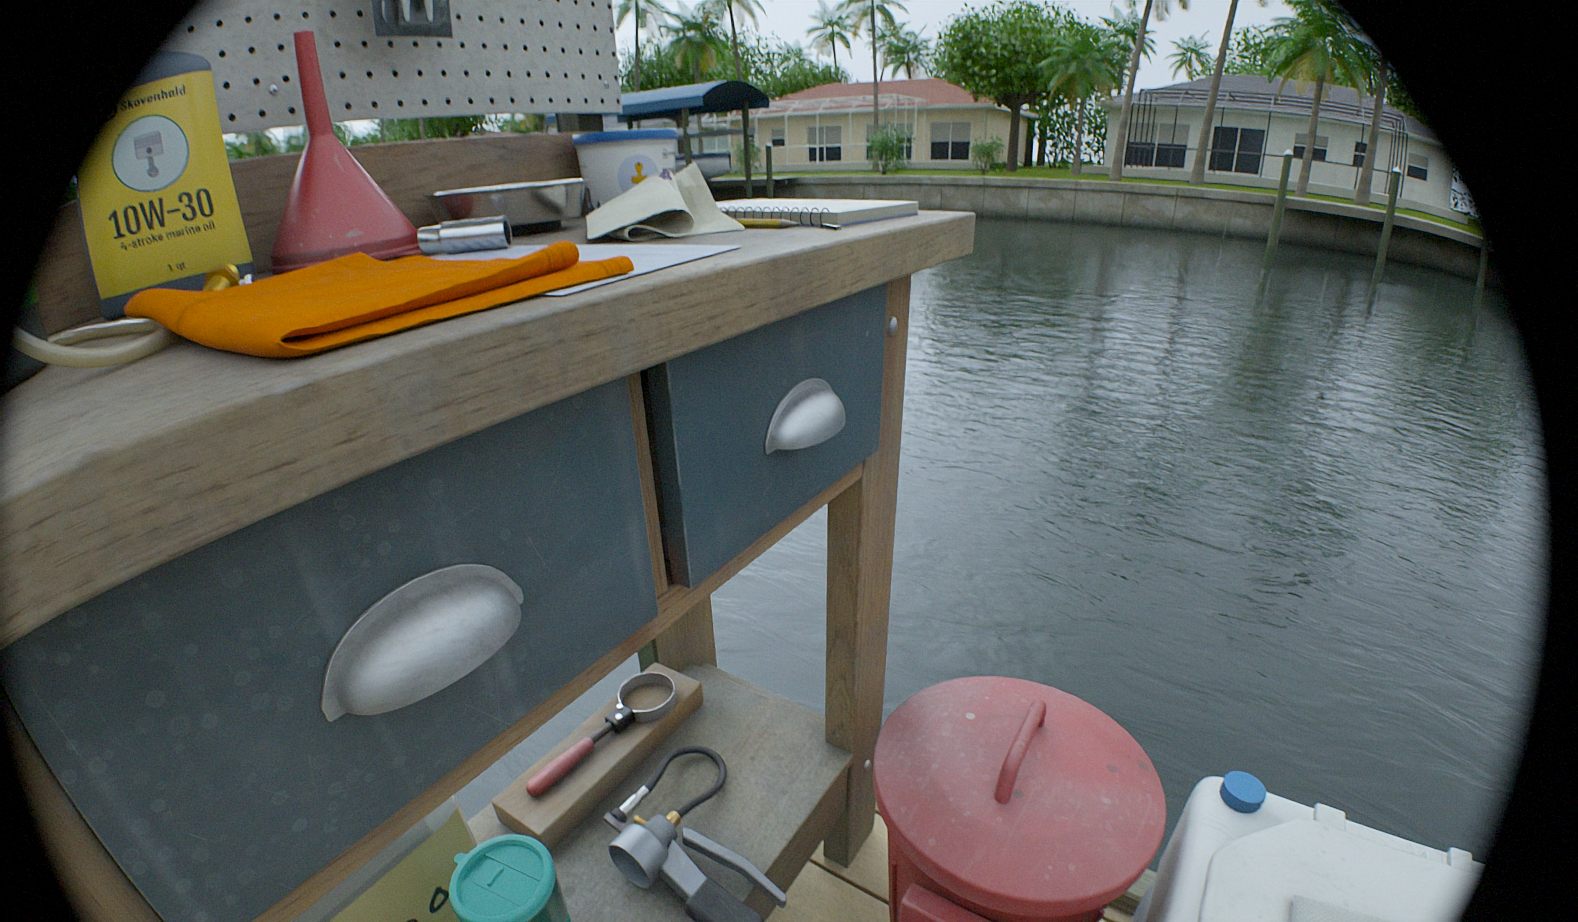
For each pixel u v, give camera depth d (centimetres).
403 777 30.5
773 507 52.1
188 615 21.3
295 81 48.5
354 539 25.9
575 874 74.6
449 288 25.9
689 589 48.8
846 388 57.1
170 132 36.8
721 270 34.9
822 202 62.3
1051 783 66.3
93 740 19.2
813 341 50.8
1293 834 55.5
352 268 36.8
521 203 55.0
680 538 44.2
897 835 66.0
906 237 51.7
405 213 60.2
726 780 85.7
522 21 63.2
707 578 50.3
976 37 2773.2
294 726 25.5
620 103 76.3
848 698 84.5
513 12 62.1
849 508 71.6
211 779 23.0
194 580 21.2
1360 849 53.1
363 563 26.5
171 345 27.3
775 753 89.3
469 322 25.3
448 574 29.7
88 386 22.3
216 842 23.5
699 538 45.1
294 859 26.5
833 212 51.3
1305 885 51.0
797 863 83.8
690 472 42.5
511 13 62.0
